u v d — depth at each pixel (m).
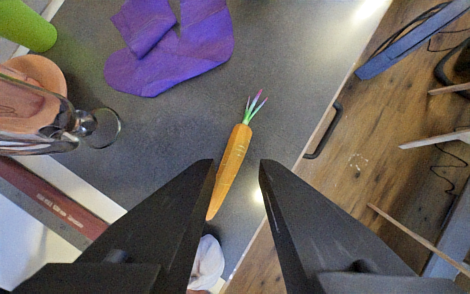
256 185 0.164
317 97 0.169
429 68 0.886
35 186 0.170
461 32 0.893
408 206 0.824
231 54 0.179
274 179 0.071
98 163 0.178
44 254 0.174
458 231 0.568
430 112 0.862
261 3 0.184
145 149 0.176
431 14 0.574
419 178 0.833
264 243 0.852
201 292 0.153
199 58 0.168
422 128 0.857
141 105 0.182
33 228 0.178
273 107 0.171
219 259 0.132
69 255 0.172
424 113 0.864
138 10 0.181
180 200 0.057
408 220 0.817
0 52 0.511
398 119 0.870
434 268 0.562
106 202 0.175
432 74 0.881
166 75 0.171
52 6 0.206
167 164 0.173
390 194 0.835
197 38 0.181
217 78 0.179
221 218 0.163
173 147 0.174
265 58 0.177
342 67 0.170
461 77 0.869
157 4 0.178
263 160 0.094
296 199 0.057
